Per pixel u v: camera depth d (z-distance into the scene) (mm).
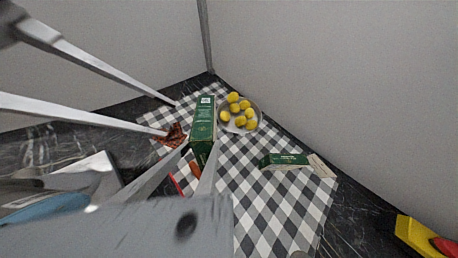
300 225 381
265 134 547
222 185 415
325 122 414
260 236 358
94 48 436
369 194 454
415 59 258
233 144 505
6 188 251
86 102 512
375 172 411
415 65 261
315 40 320
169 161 116
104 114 535
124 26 441
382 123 328
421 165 339
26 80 422
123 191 81
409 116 298
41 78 429
